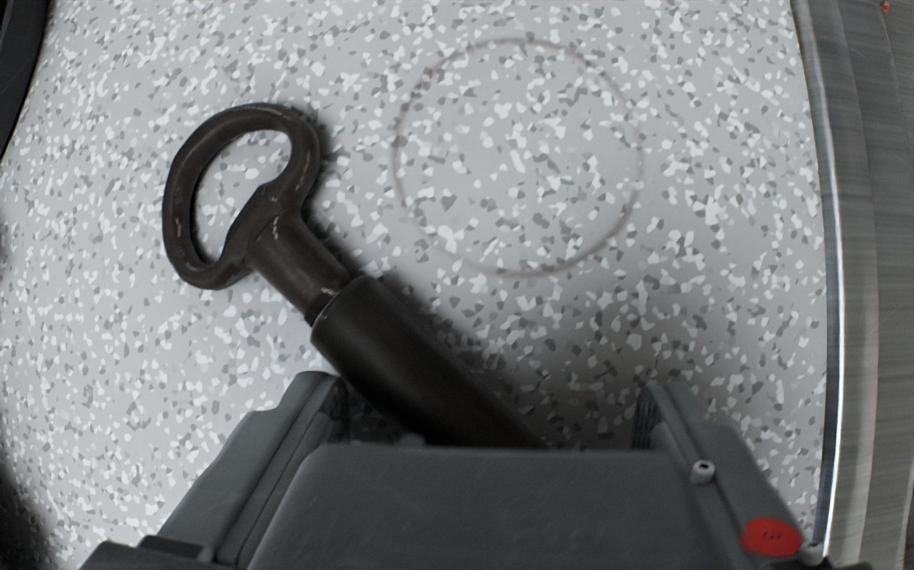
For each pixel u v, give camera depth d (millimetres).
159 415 165
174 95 169
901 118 152
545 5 163
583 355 158
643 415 137
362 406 161
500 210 161
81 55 173
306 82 167
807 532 151
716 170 158
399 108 164
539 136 162
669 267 158
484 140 162
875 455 148
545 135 161
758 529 80
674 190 159
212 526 82
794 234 156
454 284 161
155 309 167
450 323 161
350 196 164
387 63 165
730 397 155
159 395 166
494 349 160
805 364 154
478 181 162
